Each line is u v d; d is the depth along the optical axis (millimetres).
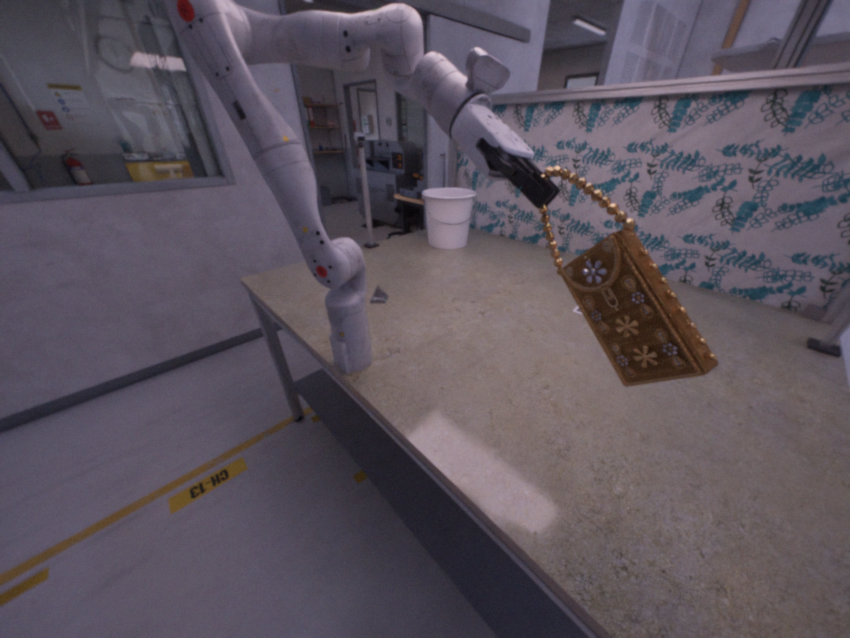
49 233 1498
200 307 2047
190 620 1029
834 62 1788
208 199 1855
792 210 988
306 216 582
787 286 1057
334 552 1189
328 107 5958
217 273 2037
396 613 1042
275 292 1166
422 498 1133
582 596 413
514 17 2875
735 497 526
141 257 1753
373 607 1055
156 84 4471
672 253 1249
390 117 5193
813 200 952
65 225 1521
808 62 1780
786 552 459
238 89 500
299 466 1489
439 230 1544
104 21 3980
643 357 362
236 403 1827
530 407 690
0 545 1214
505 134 417
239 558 1173
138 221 1688
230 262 2064
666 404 701
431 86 448
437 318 1013
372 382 755
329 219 5520
